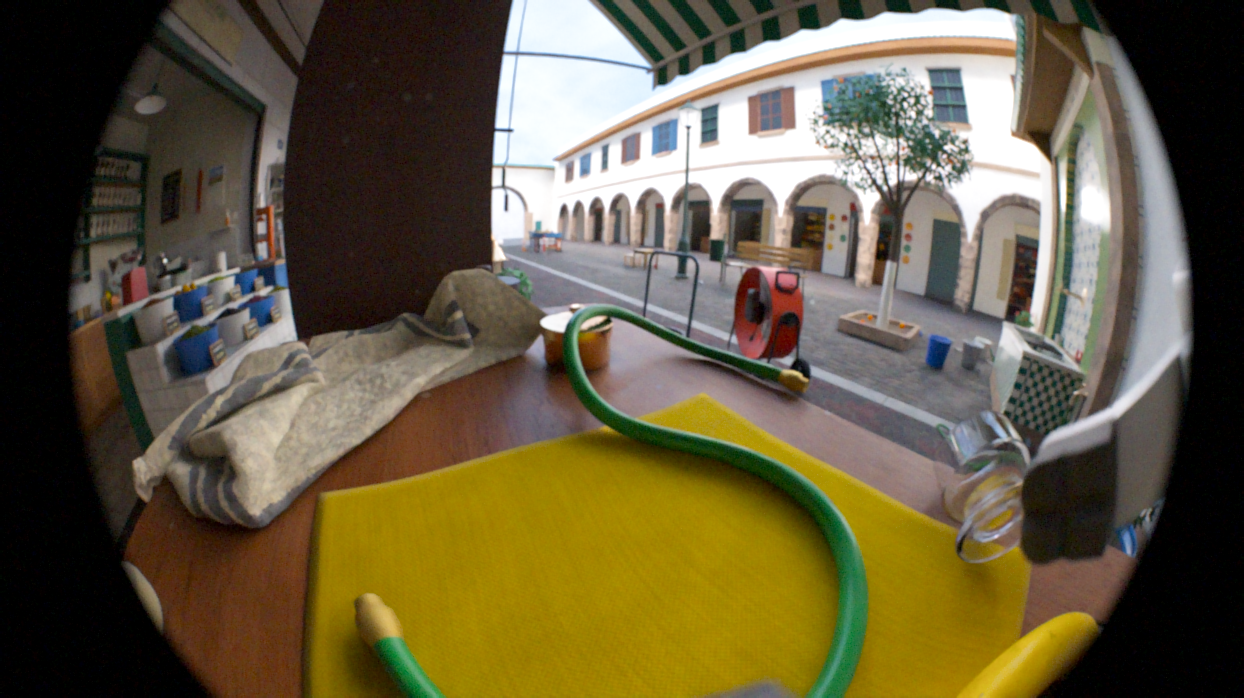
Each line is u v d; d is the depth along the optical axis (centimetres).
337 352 26.6
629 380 30.5
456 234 50.0
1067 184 73.9
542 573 11.1
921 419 146.7
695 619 9.1
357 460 15.3
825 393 190.2
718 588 10.5
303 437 14.1
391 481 14.6
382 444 17.5
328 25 22.6
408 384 22.8
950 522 10.4
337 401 18.5
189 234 104.9
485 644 7.2
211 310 73.4
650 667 7.1
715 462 19.0
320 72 26.3
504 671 6.3
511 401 25.5
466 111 44.3
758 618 8.8
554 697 5.6
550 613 9.2
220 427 8.0
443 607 8.3
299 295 36.0
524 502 15.1
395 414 20.6
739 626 8.5
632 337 42.6
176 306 48.1
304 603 5.2
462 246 51.1
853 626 6.4
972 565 6.9
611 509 15.2
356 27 26.4
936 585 7.1
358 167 37.1
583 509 15.1
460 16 36.3
